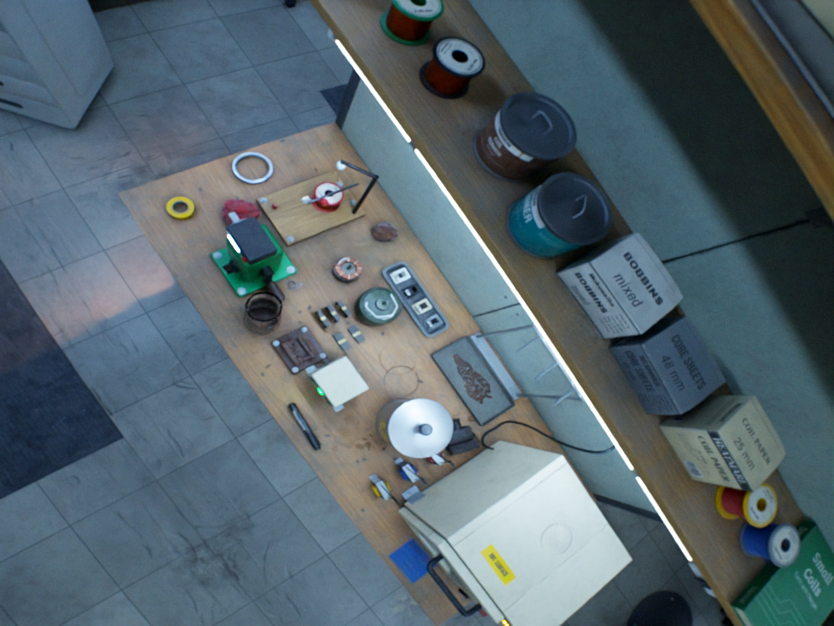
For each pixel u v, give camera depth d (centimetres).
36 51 132.9
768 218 49.0
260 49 205.6
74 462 156.8
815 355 53.2
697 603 231.7
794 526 66.8
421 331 116.6
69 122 167.3
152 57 189.2
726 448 53.0
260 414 180.2
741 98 44.3
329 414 106.0
